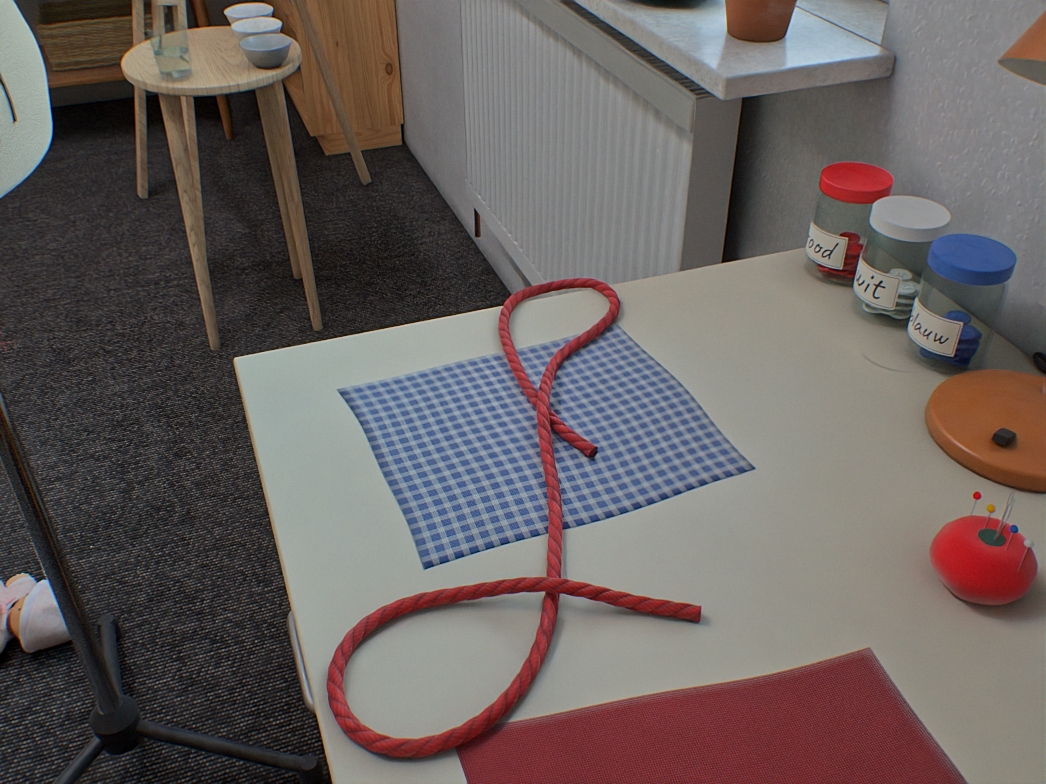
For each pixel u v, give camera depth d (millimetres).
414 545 743
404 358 941
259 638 1628
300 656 758
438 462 818
